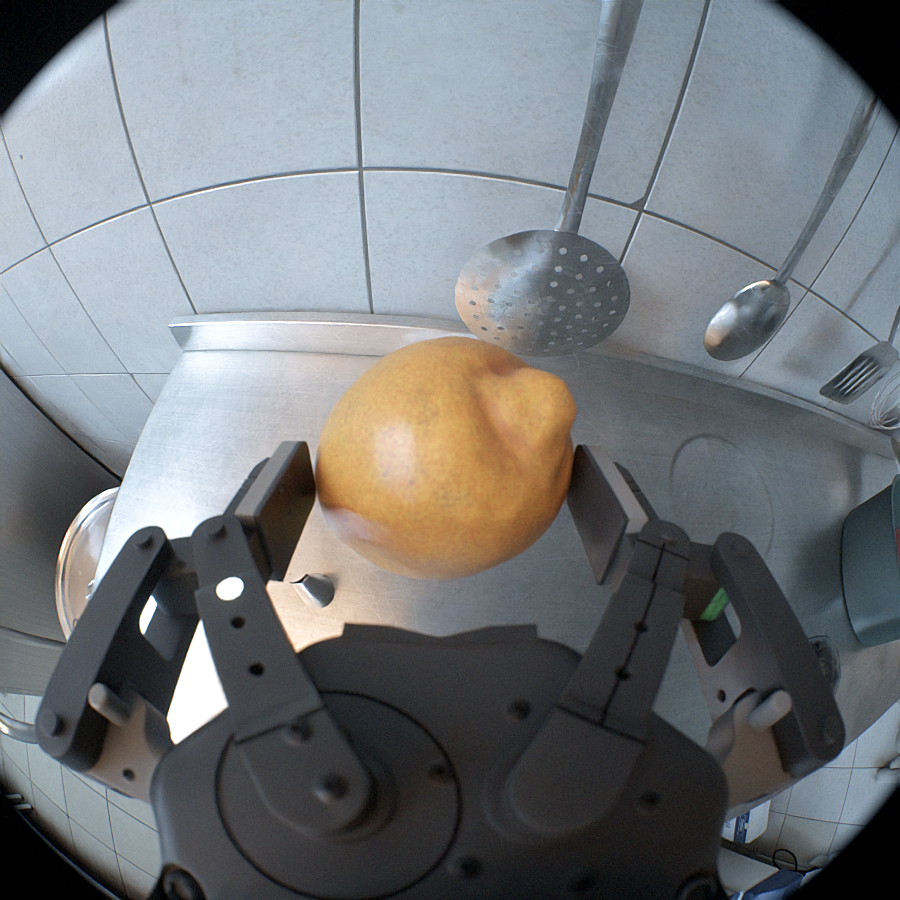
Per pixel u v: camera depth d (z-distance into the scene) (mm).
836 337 243
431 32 117
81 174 150
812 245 176
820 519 291
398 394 86
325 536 263
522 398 87
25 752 431
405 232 257
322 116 169
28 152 93
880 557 199
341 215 243
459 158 200
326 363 338
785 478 314
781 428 349
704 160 160
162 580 64
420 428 83
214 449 289
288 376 329
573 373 339
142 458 278
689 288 260
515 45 122
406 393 86
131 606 50
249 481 95
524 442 87
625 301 225
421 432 83
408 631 56
